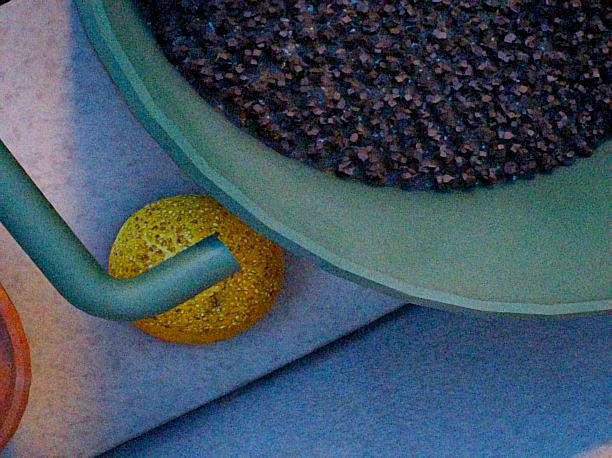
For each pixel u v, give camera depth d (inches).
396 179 12.48
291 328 17.54
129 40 8.62
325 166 12.14
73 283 8.39
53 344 16.25
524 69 12.64
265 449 15.99
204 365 17.20
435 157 12.46
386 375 16.87
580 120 12.88
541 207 12.19
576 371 14.50
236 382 17.47
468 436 14.03
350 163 12.06
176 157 8.14
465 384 15.51
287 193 9.99
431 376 16.20
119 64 7.75
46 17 14.89
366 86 12.02
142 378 16.90
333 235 9.49
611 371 14.08
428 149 12.51
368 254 9.46
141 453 17.53
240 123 11.68
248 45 11.45
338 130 12.07
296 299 17.43
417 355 17.12
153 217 15.37
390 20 11.80
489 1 12.05
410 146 12.35
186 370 17.12
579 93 12.81
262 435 16.50
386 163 12.38
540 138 12.99
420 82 12.01
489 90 12.40
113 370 16.70
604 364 14.35
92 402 16.72
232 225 15.52
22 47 14.89
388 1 11.81
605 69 12.71
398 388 16.26
